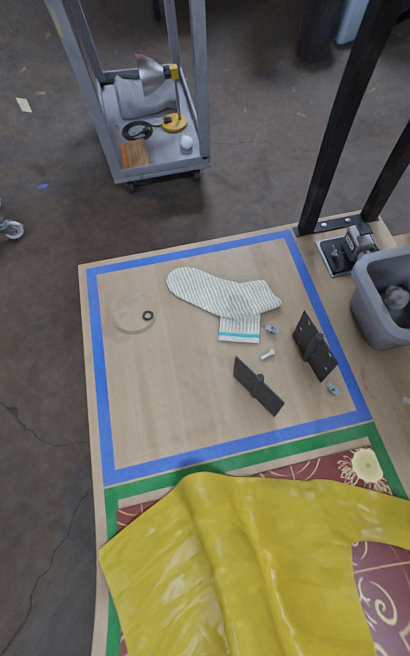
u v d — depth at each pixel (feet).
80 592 3.372
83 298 1.978
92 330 1.885
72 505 3.676
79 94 6.898
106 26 7.769
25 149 6.217
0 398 4.206
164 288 2.000
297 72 7.098
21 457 3.900
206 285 1.985
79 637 3.268
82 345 4.499
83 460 3.872
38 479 3.795
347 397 1.697
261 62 7.277
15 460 3.888
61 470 3.830
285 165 5.935
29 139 6.331
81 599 3.353
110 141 4.577
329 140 1.577
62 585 3.401
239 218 5.423
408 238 2.540
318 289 1.977
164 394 1.719
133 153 5.255
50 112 6.659
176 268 2.061
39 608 3.357
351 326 1.868
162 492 1.525
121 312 1.933
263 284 1.945
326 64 7.154
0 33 7.446
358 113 6.498
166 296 1.975
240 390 1.721
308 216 1.996
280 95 6.808
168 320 1.905
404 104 6.525
